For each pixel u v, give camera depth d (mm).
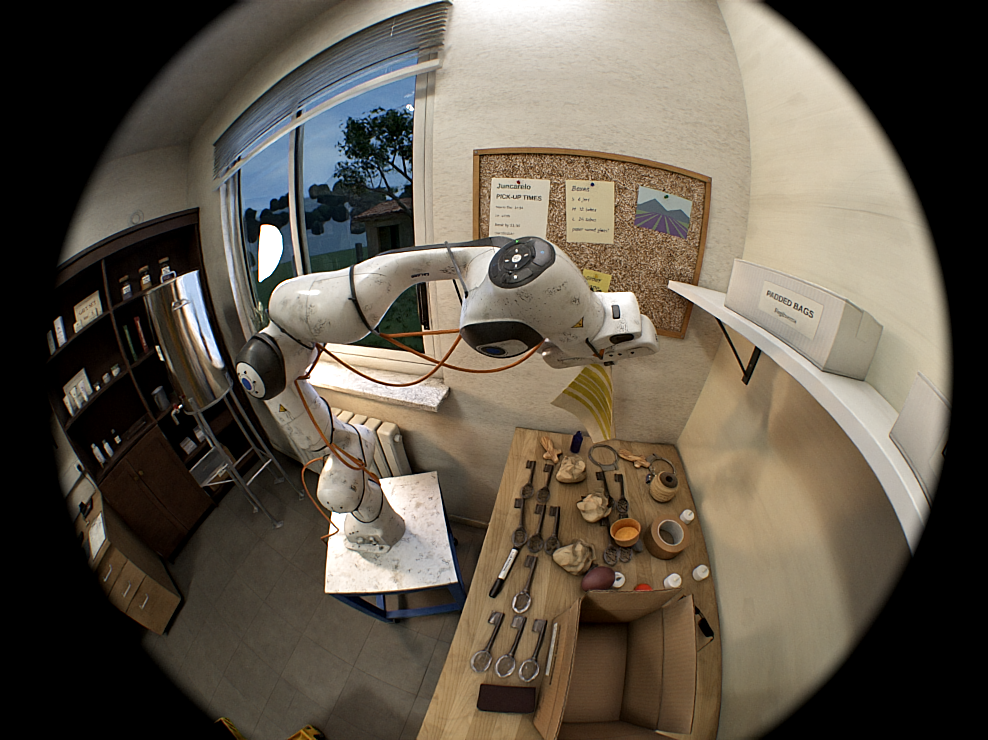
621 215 531
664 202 483
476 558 1212
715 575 384
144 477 505
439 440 1072
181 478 811
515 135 491
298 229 786
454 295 745
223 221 779
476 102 455
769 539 272
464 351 831
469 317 312
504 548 529
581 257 608
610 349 391
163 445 710
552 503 641
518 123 472
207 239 847
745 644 166
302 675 425
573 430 889
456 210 621
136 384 534
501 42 336
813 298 155
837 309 119
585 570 450
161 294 459
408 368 977
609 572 411
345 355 1028
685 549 468
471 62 384
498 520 597
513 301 254
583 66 345
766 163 285
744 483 414
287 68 346
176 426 964
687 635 178
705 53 193
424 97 489
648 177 464
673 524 508
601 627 343
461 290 733
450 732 149
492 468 1085
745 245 461
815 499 194
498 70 392
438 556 659
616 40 267
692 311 601
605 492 662
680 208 477
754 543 309
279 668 396
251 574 804
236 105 405
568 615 289
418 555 655
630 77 331
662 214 500
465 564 1177
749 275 275
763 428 392
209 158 565
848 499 119
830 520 142
